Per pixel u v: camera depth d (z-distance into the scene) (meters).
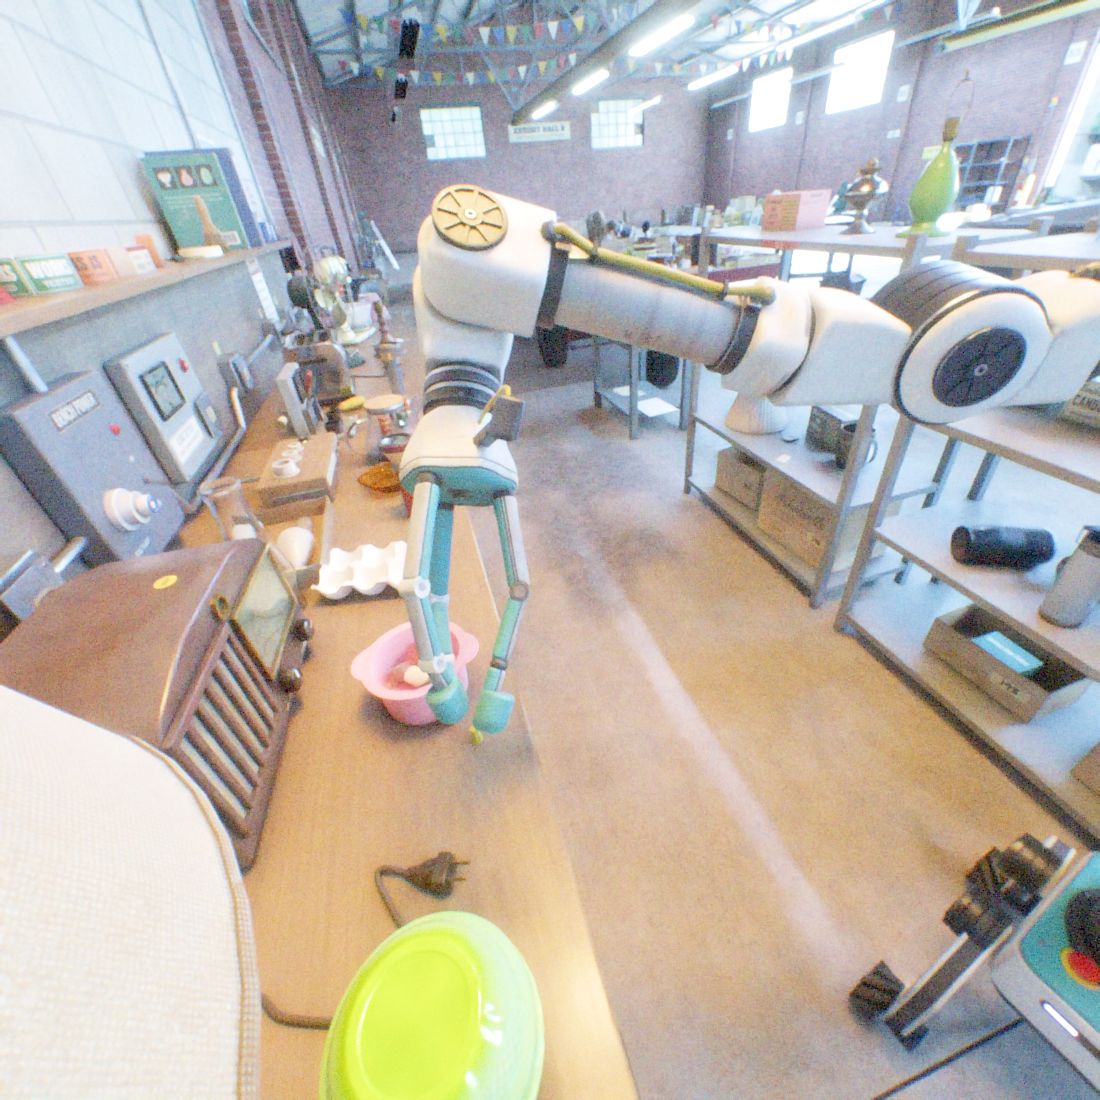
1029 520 2.313
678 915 1.153
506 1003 0.262
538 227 0.319
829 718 1.543
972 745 1.438
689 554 2.289
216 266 1.306
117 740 0.160
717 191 22.672
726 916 1.144
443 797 0.497
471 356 0.364
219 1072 0.100
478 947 0.279
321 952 0.399
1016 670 1.415
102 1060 0.084
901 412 0.380
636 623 1.946
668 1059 0.963
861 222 1.616
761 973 1.057
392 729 0.567
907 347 0.348
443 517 0.386
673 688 1.679
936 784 1.355
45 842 0.098
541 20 18.820
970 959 0.824
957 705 1.436
